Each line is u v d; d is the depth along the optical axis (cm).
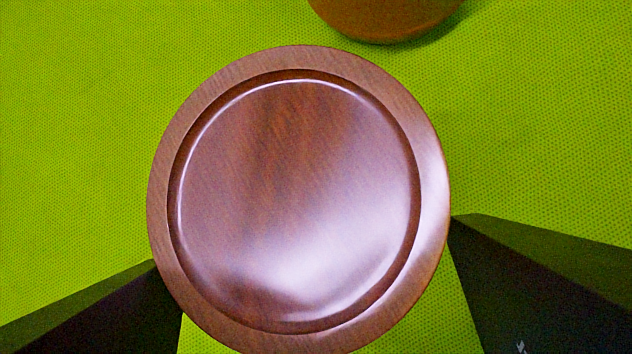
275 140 9.7
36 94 27.4
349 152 9.3
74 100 26.8
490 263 8.0
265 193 9.6
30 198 26.2
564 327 5.4
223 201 9.9
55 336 6.3
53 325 6.5
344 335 8.6
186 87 25.3
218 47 25.3
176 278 9.7
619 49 20.9
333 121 9.4
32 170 26.5
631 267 5.2
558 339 5.6
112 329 7.8
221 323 9.3
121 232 24.6
